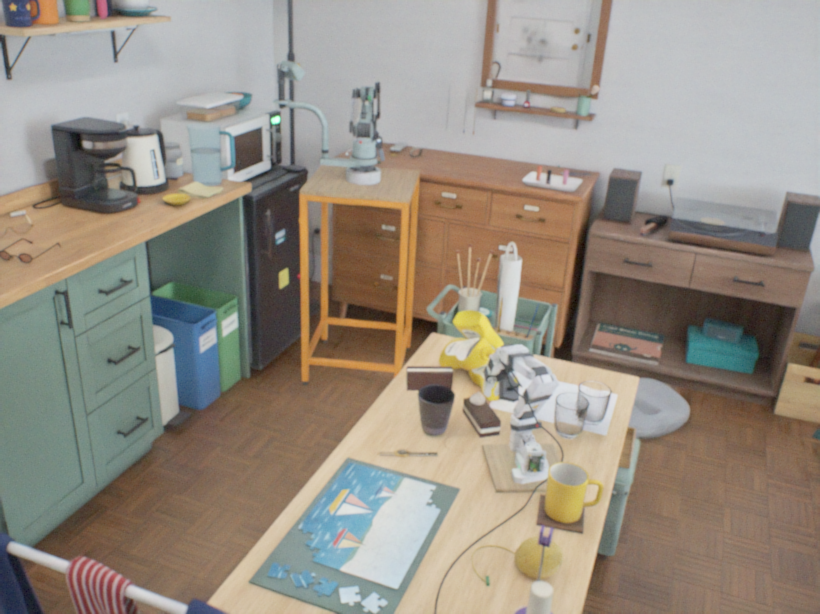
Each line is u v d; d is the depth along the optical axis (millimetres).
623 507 2433
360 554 1480
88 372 2484
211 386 3275
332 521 1560
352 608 1362
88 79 2929
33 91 2703
